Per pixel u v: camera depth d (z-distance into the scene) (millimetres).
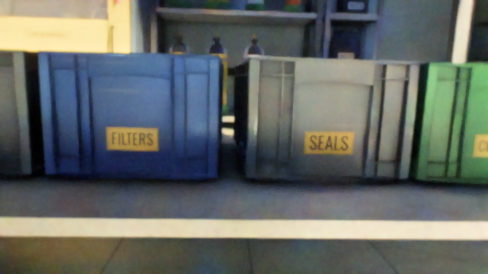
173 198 560
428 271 762
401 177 670
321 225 491
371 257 815
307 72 624
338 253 830
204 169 654
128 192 583
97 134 638
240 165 784
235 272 736
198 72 617
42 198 544
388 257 818
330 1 2610
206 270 741
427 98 647
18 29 2338
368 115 656
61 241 850
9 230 472
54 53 604
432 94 646
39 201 531
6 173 650
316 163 663
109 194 571
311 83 638
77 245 832
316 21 2574
